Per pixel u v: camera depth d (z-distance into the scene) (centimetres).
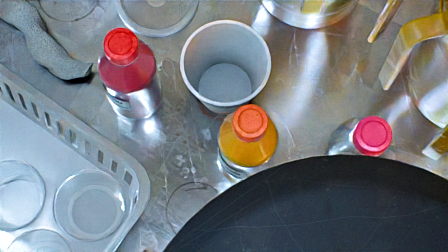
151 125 94.7
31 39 94.9
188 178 93.1
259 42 88.5
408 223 44.5
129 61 80.4
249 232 44.3
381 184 45.3
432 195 45.3
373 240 44.1
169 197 92.5
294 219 44.5
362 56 97.3
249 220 44.5
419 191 45.3
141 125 94.7
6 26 97.6
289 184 45.4
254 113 78.2
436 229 44.5
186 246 44.7
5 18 96.1
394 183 45.4
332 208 44.7
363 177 45.5
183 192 92.7
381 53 97.4
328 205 44.8
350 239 44.1
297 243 44.1
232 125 78.6
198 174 93.3
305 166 46.3
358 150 74.7
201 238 44.6
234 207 45.2
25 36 95.7
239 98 95.3
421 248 44.1
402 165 46.5
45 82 95.8
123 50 79.6
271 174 46.2
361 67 96.9
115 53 79.5
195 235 44.9
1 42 97.0
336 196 44.9
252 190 45.6
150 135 94.4
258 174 46.4
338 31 98.1
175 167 93.4
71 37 97.4
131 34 80.0
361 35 98.0
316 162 46.4
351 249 43.9
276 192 45.2
